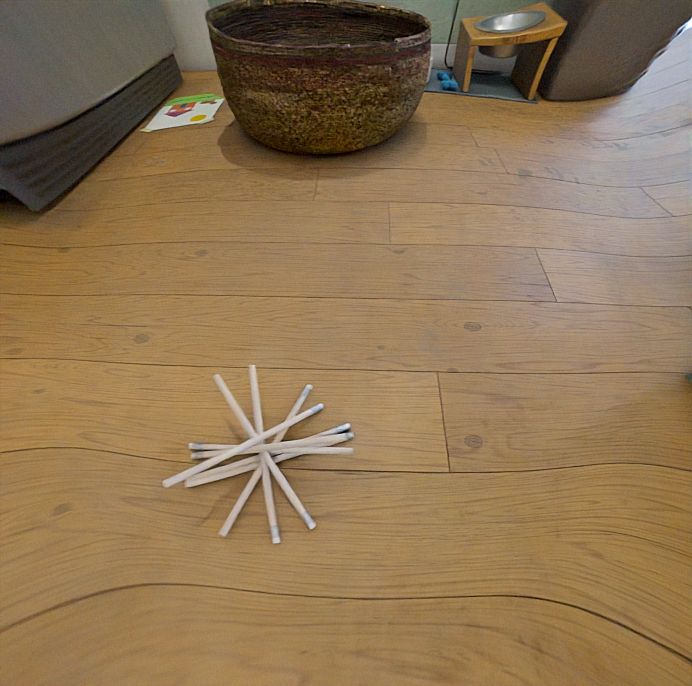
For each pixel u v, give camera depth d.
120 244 0.628
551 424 0.415
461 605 0.303
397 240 0.622
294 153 0.815
